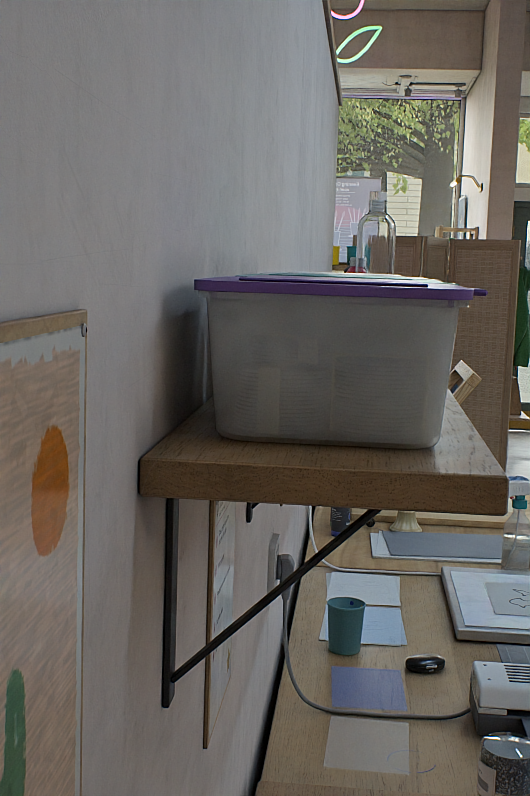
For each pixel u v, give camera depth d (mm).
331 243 3744
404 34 8493
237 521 1095
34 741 393
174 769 755
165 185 622
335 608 1813
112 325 506
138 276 559
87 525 475
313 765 1422
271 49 1228
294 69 1601
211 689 909
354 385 645
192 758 844
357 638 1826
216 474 575
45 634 401
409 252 6160
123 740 575
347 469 569
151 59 567
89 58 443
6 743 361
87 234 453
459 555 2454
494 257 6374
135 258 550
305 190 2028
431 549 2497
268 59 1198
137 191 547
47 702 408
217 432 670
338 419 657
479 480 562
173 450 603
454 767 1430
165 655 684
